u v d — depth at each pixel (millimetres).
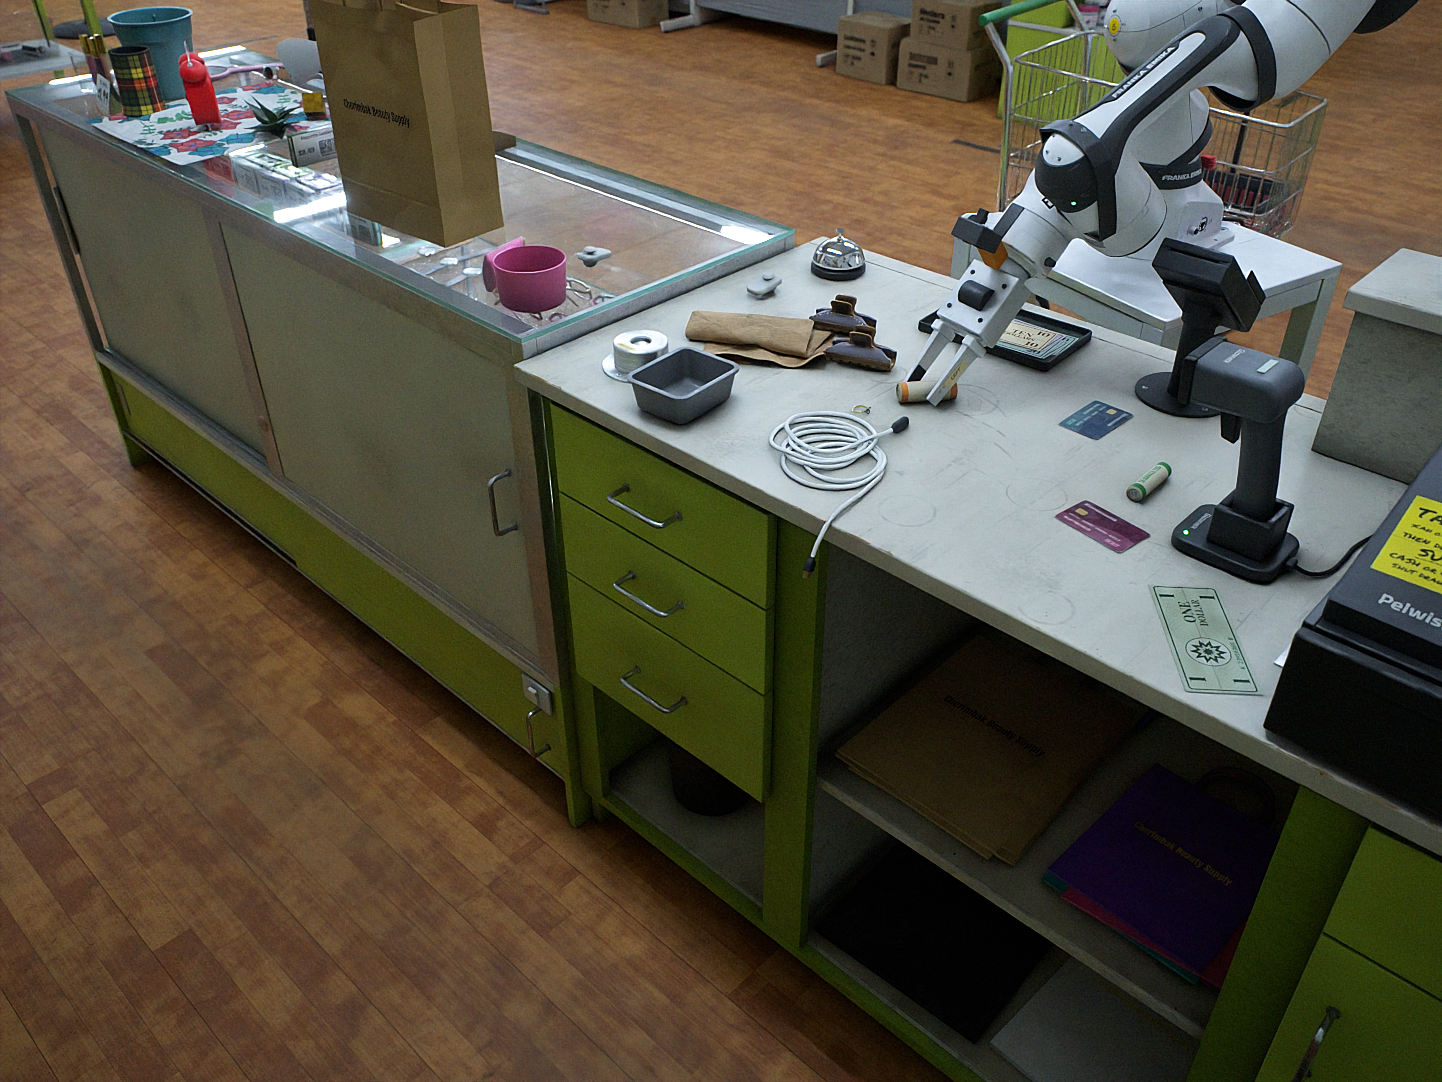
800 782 1591
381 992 1851
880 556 1237
